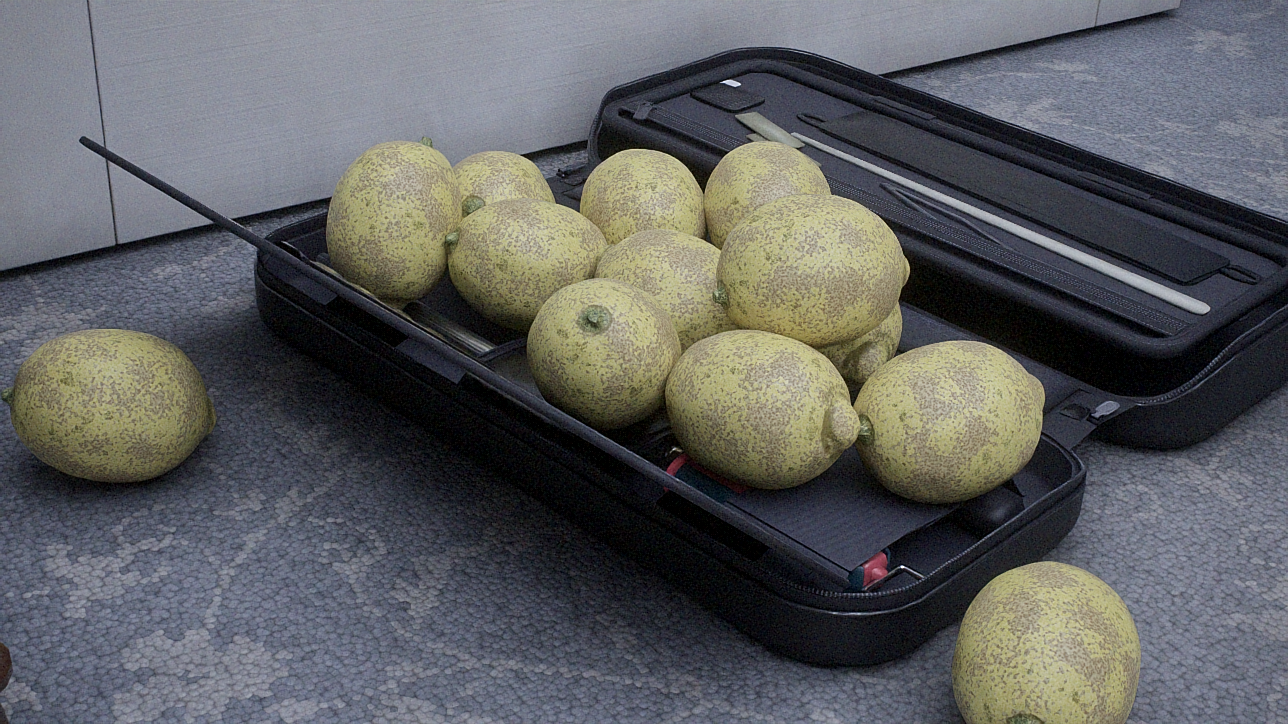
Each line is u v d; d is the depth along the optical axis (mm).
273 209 1112
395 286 942
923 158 1101
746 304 818
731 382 786
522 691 738
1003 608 693
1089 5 1485
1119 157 1274
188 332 989
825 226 815
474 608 785
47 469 864
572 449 861
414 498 857
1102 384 973
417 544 824
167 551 811
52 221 1029
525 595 794
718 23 1257
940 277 1079
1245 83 1422
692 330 885
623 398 818
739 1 1259
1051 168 1092
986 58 1445
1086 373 983
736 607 765
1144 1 1525
